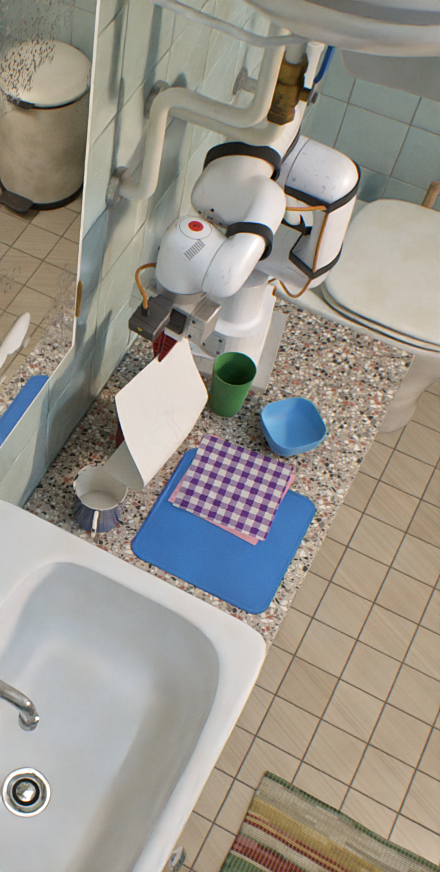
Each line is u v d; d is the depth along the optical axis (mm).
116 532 1731
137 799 1395
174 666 1459
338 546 2393
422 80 1035
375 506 2446
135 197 1418
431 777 2122
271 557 1701
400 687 2218
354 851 2043
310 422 1819
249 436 1825
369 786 2112
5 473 1590
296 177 1485
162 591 1408
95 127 1277
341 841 2053
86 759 1433
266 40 1064
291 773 2127
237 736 2168
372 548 2389
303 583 2346
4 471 1580
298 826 2069
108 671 1490
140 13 1242
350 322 2215
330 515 1742
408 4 879
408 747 2152
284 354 1917
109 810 1394
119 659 1492
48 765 1430
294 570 1691
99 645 1501
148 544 1716
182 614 1392
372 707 2197
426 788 2108
